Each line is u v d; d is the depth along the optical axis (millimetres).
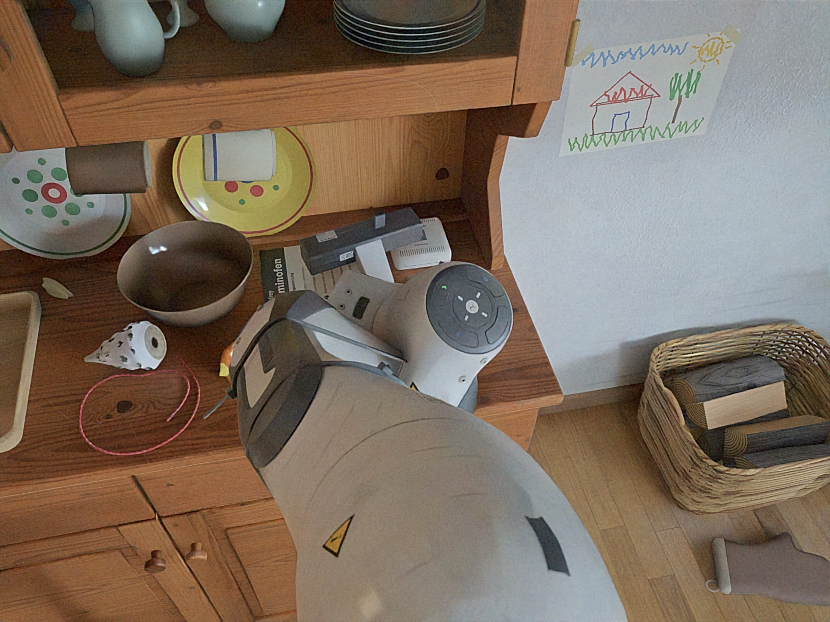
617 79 1175
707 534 1725
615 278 1585
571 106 1197
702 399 1738
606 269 1553
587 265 1529
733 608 1604
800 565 1639
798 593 1598
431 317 469
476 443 238
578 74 1151
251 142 833
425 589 170
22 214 1074
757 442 1665
